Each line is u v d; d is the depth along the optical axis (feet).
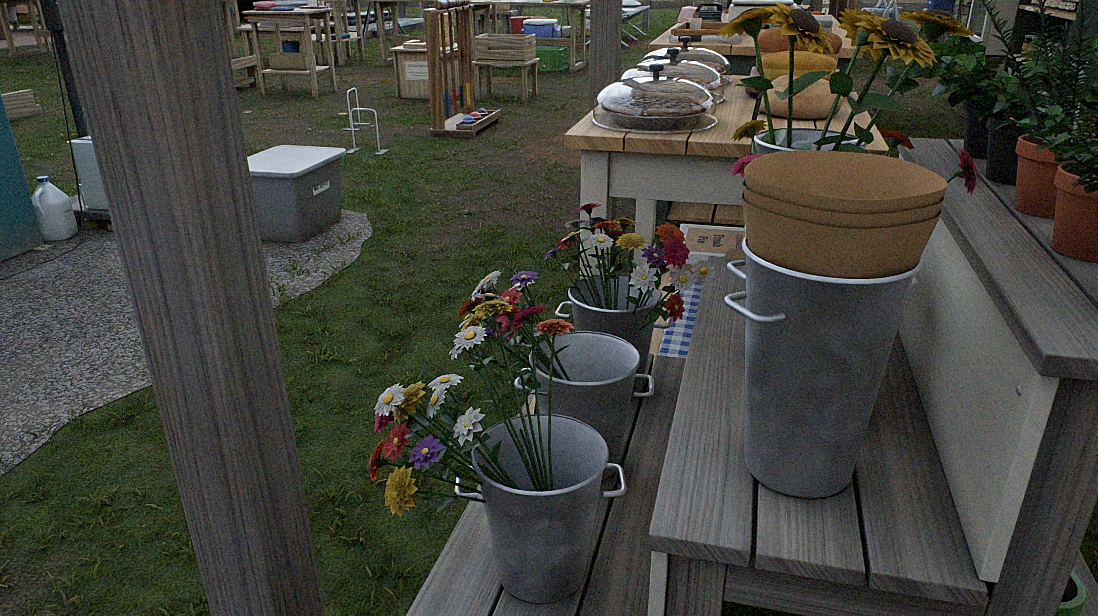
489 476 3.348
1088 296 2.480
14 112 19.799
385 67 28.471
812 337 2.534
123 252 2.309
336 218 11.933
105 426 6.778
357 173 14.610
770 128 4.256
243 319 2.464
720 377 3.688
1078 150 2.297
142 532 5.522
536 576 3.334
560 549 3.266
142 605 4.897
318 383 7.440
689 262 7.522
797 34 3.581
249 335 2.503
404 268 10.157
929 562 2.561
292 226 10.961
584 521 3.275
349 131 18.118
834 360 2.554
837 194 2.842
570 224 4.980
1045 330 2.226
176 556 5.299
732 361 3.831
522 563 3.309
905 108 20.317
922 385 3.464
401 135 17.631
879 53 4.328
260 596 2.795
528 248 10.654
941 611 2.594
